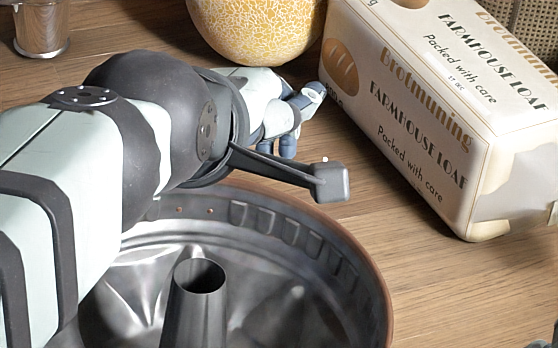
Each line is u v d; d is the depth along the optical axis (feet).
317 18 3.638
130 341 2.933
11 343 1.494
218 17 3.580
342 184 2.142
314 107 2.645
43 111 1.787
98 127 1.745
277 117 2.492
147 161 1.838
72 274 1.637
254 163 2.256
